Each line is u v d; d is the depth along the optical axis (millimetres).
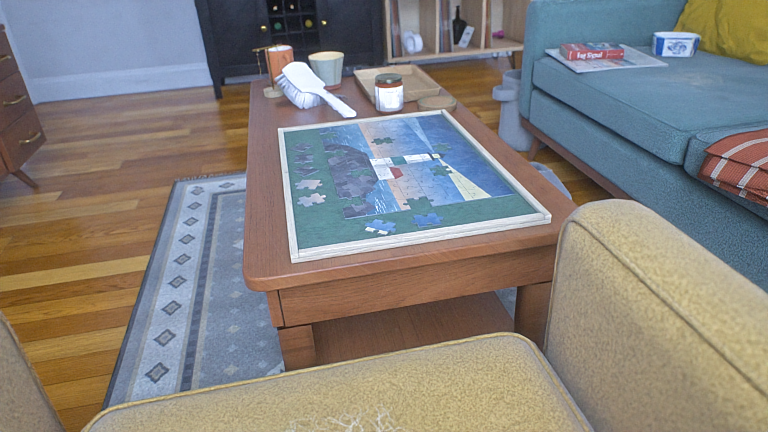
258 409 535
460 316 1064
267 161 1076
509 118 2124
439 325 1044
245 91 3132
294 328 818
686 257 443
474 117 1250
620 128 1381
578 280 523
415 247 771
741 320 374
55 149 2431
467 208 847
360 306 830
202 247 1611
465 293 863
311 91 1341
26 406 472
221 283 1443
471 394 535
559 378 580
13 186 2090
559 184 1761
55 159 2322
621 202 531
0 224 1817
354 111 1280
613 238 486
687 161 1166
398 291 831
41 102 3136
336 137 1145
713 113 1226
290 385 566
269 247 789
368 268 749
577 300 530
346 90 1499
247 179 1005
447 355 589
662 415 416
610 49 1645
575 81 1567
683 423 392
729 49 1613
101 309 1379
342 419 513
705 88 1383
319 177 976
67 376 1175
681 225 1227
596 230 507
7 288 1482
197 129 2580
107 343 1264
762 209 991
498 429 499
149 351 1224
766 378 338
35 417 484
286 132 1194
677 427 400
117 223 1784
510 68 3310
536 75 1791
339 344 1010
